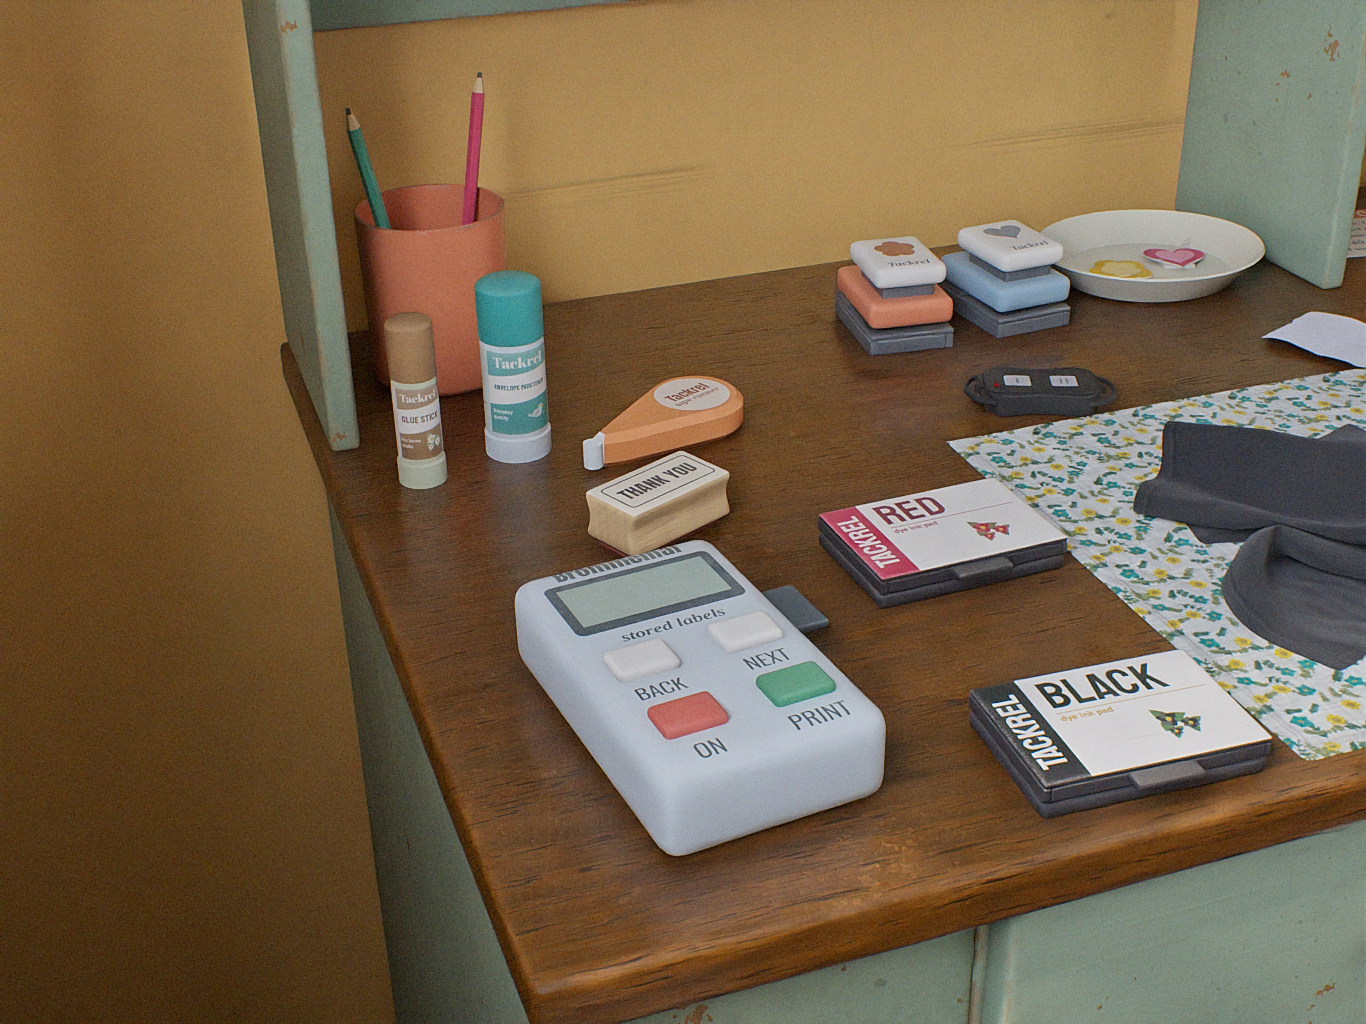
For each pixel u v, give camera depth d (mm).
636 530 807
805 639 685
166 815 1226
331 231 871
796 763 628
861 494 873
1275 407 950
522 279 881
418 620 776
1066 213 1252
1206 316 1070
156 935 1270
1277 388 972
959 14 1153
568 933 596
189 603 1158
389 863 1136
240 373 1098
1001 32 1169
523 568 815
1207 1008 716
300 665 1208
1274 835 661
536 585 723
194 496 1125
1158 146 1252
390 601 791
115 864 1230
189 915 1271
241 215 1054
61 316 1044
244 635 1183
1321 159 1082
